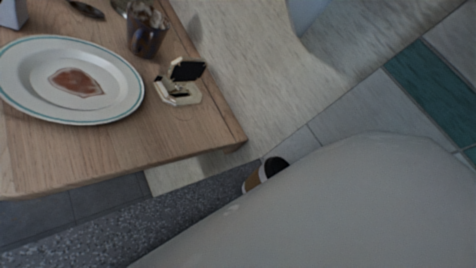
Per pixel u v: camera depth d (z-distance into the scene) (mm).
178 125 410
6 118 258
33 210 845
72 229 228
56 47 334
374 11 290
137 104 360
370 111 307
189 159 762
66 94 312
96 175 280
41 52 317
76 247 222
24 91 272
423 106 263
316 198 57
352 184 65
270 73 436
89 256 224
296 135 407
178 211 306
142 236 262
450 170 88
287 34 393
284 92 419
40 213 852
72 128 295
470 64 228
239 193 391
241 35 477
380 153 94
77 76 338
